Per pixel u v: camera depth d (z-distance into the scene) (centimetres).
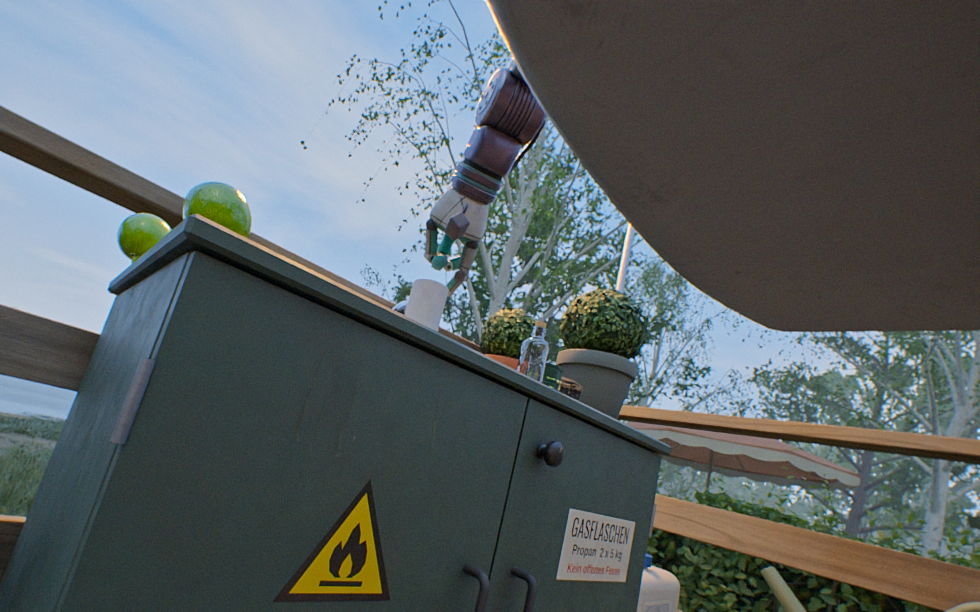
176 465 34.0
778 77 10.7
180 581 34.4
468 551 53.9
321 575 41.8
